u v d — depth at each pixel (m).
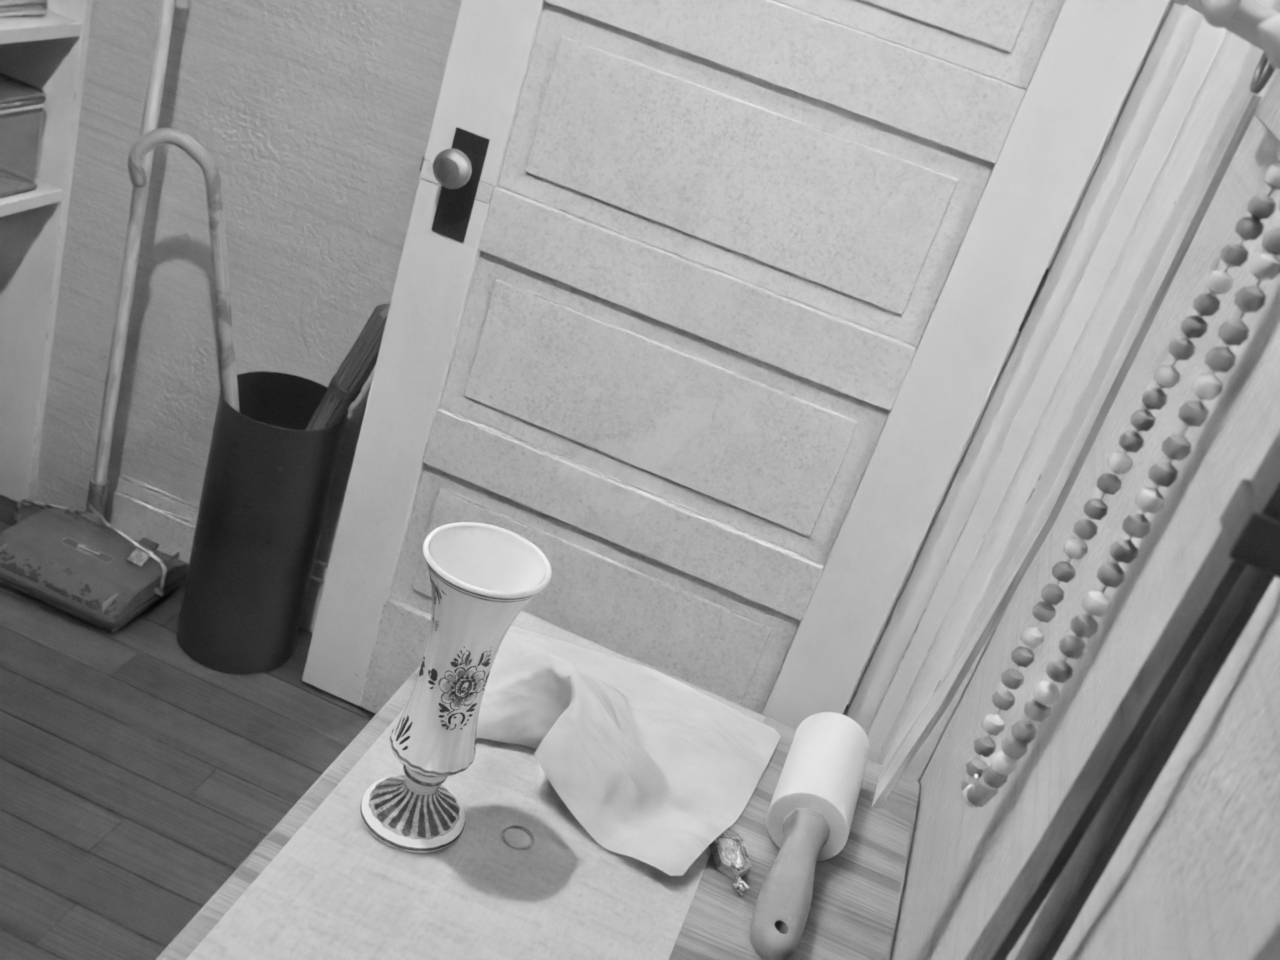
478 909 0.753
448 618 0.716
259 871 0.734
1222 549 0.308
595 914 0.775
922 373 1.834
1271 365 0.541
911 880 0.876
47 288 2.363
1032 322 1.811
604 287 1.920
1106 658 0.609
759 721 0.991
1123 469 0.490
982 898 0.654
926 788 0.976
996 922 0.362
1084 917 0.483
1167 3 1.637
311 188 2.175
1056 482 0.627
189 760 2.098
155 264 2.308
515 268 1.961
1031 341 1.820
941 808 0.877
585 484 2.040
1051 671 0.446
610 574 2.090
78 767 2.019
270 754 2.162
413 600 2.219
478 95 1.872
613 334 1.948
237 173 2.203
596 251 1.904
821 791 0.856
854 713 2.097
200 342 2.338
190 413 2.397
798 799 0.856
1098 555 0.719
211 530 2.199
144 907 1.833
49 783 1.975
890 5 1.687
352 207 2.166
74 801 1.960
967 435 1.847
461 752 0.760
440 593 0.708
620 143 1.846
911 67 1.700
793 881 0.797
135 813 1.973
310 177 2.168
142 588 2.326
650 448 1.995
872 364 1.849
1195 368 0.675
